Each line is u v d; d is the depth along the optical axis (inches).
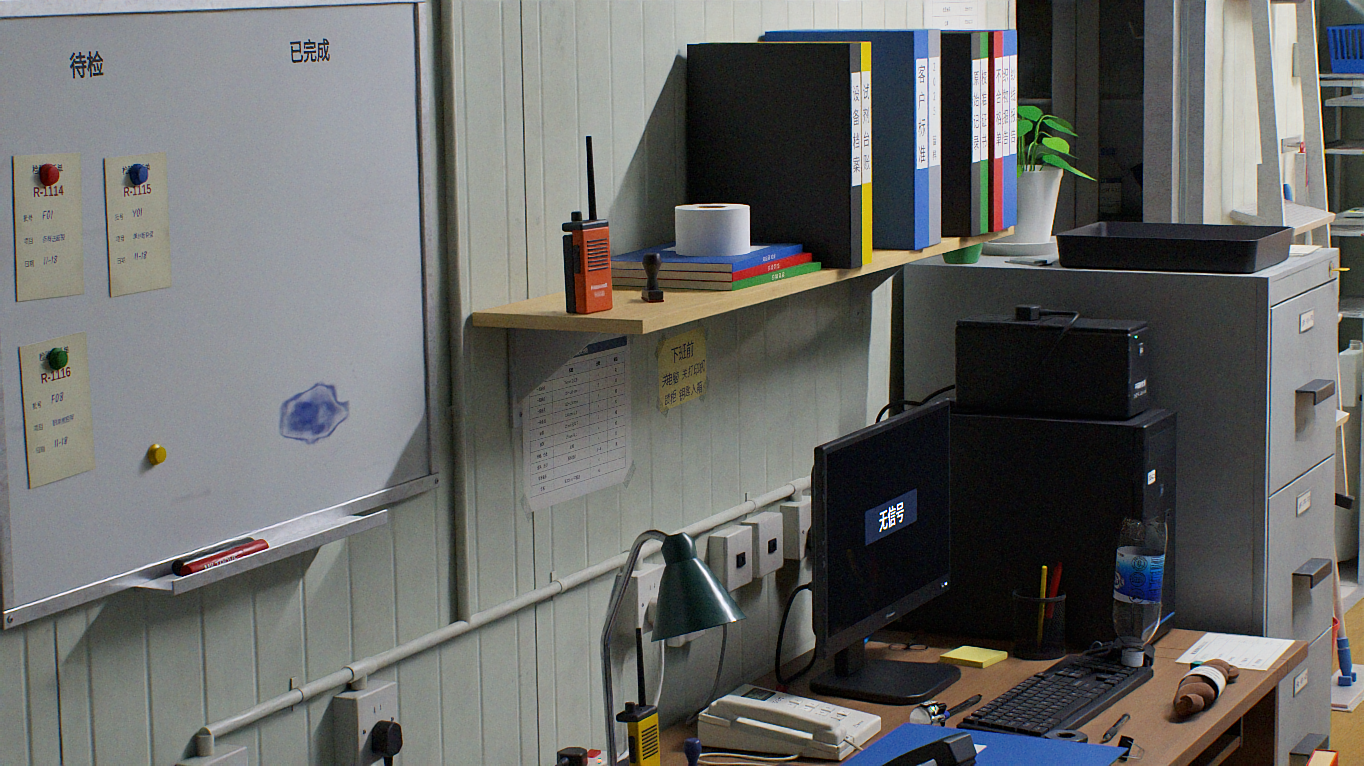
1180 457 177.78
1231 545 177.07
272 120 120.29
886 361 184.88
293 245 122.18
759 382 167.18
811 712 151.17
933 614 177.11
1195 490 177.64
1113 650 167.90
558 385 145.02
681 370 157.59
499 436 139.93
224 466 118.46
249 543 117.52
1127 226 187.66
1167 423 173.22
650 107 152.74
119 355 111.73
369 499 128.31
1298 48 266.86
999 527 174.27
